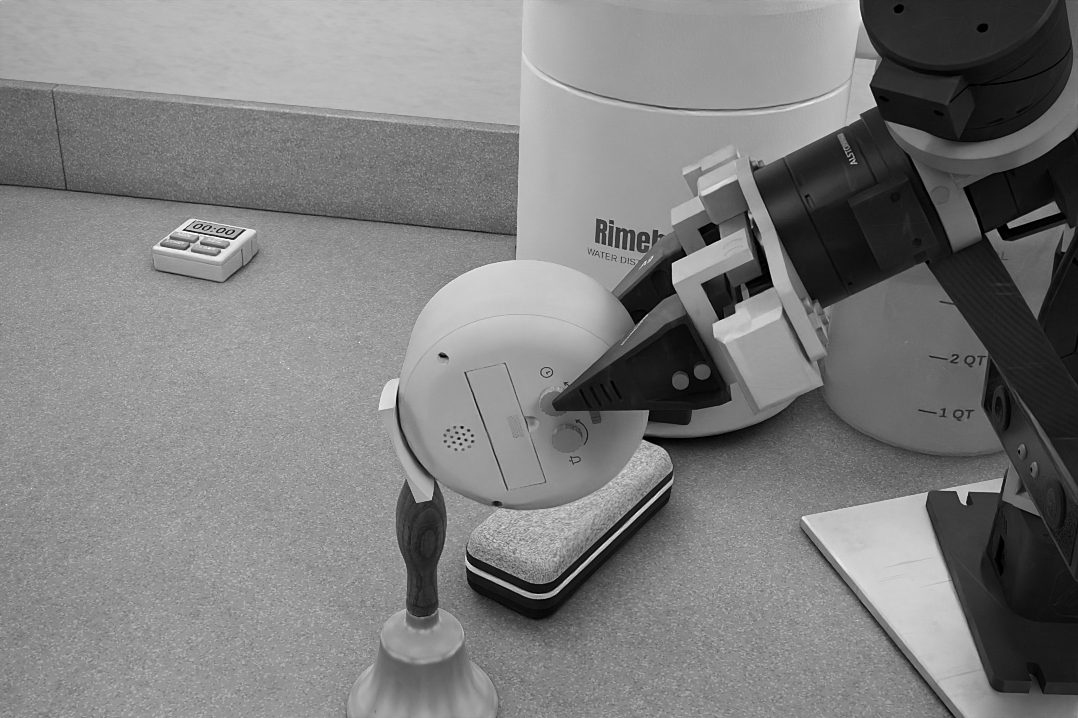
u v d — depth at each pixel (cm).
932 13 40.9
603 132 90.3
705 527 93.7
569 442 51.8
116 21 128.2
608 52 87.7
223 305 117.3
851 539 91.5
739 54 86.2
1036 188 46.9
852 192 47.3
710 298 46.6
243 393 105.8
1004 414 56.9
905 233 46.5
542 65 92.5
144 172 133.2
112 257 124.0
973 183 46.6
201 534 91.3
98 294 118.2
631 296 54.3
